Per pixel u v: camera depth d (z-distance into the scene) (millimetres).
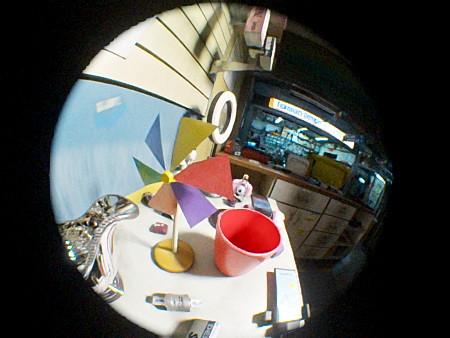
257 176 1403
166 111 275
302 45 606
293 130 5675
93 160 128
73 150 84
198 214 119
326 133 2772
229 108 421
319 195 823
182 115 354
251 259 126
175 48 174
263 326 72
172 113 303
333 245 963
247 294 134
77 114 72
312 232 915
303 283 745
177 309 80
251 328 71
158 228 212
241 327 74
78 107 69
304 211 888
